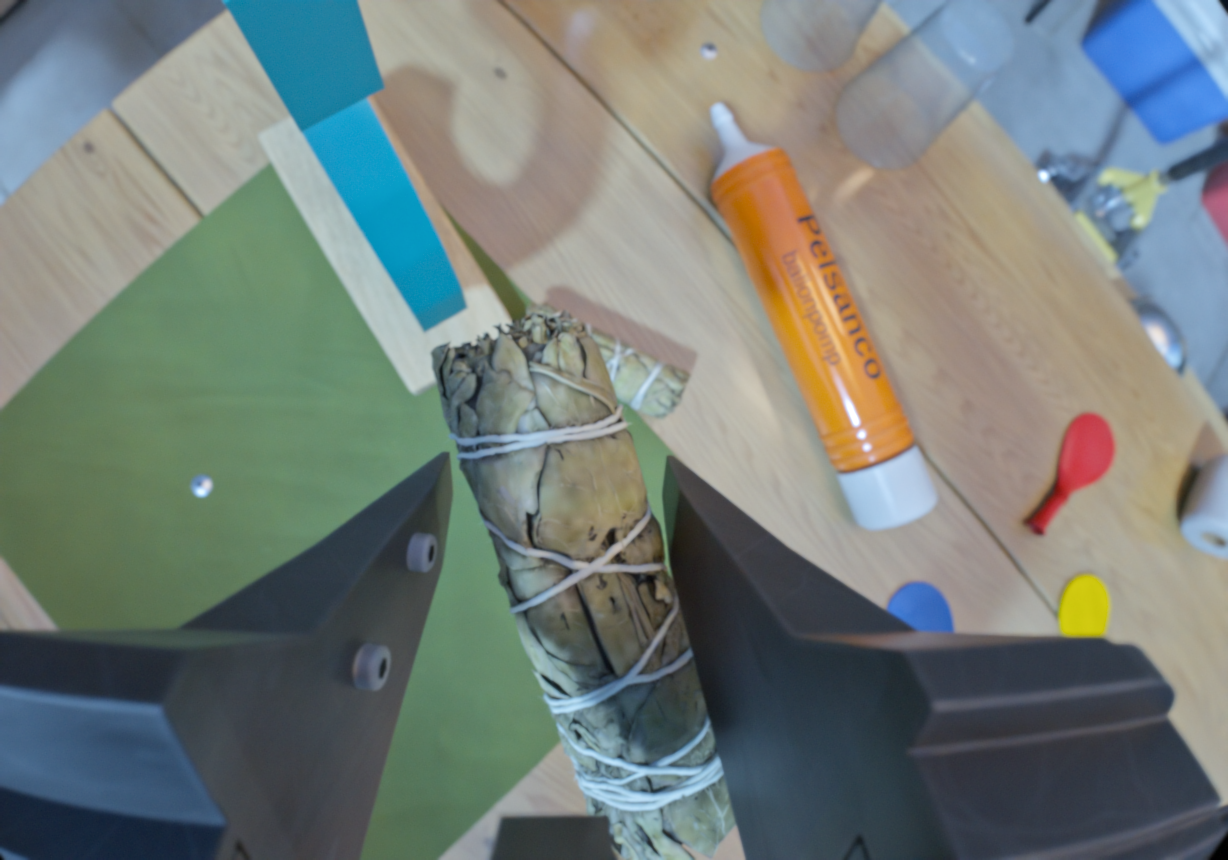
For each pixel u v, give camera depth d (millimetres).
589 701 105
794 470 398
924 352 418
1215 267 1426
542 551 107
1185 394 452
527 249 385
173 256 353
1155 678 50
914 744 50
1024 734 51
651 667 105
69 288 343
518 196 387
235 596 75
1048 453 427
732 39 416
